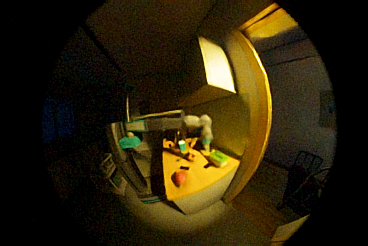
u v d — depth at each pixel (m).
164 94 1.710
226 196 0.495
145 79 1.784
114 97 1.356
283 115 0.448
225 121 0.579
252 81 0.250
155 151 2.291
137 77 1.624
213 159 0.456
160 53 0.967
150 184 0.693
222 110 0.594
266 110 0.210
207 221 0.246
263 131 0.245
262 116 0.244
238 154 0.449
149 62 1.181
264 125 0.236
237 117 0.446
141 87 1.796
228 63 0.330
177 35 0.508
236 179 0.429
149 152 2.185
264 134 0.237
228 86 0.344
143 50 0.663
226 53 0.314
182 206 0.260
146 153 2.093
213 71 0.287
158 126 0.400
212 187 0.317
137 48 0.520
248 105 0.334
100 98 0.962
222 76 0.316
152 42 0.538
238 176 0.416
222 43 0.277
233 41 0.179
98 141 0.827
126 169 0.406
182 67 0.603
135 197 0.475
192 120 0.351
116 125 0.395
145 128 0.421
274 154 0.648
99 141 0.860
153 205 0.457
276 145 0.635
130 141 0.451
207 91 0.411
